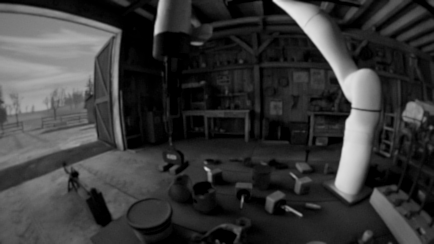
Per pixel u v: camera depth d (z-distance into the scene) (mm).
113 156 2739
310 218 242
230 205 328
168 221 207
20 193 655
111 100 3094
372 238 119
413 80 1816
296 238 199
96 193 889
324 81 3356
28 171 1232
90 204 866
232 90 4318
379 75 2553
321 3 2200
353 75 250
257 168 399
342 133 2855
